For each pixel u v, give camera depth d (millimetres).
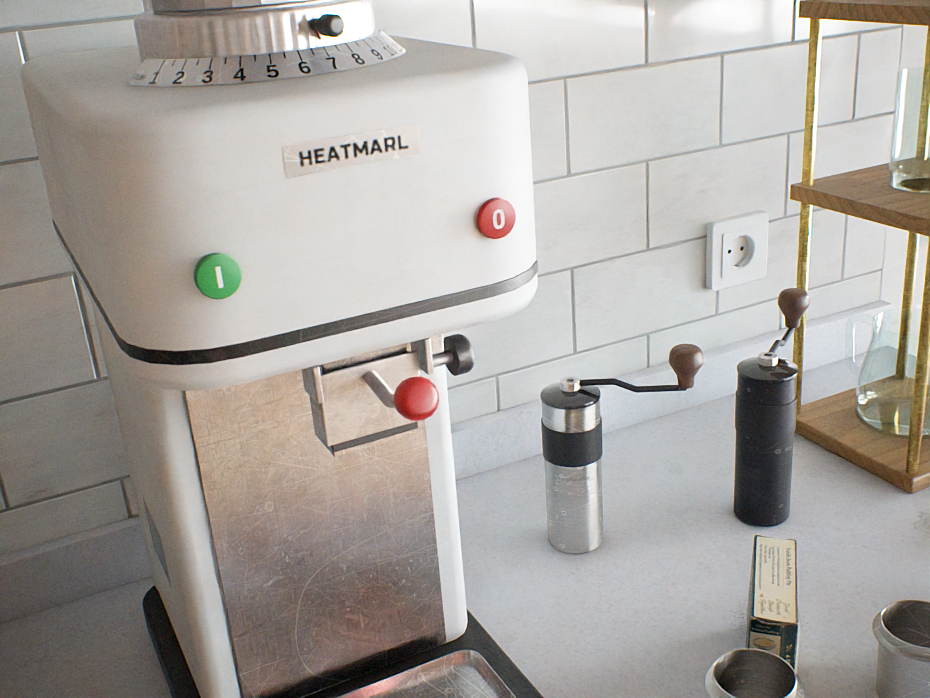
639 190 1159
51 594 977
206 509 688
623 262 1181
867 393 1231
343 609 760
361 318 538
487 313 572
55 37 849
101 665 898
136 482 841
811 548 981
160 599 913
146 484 763
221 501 688
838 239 1323
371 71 543
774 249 1279
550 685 834
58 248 902
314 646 759
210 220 487
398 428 588
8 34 833
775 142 1226
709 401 1282
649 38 1103
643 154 1147
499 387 1158
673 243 1206
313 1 563
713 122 1176
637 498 1086
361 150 509
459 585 807
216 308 503
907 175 1102
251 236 498
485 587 961
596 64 1084
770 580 794
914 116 1314
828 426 1163
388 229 529
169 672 822
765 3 1157
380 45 585
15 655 919
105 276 524
